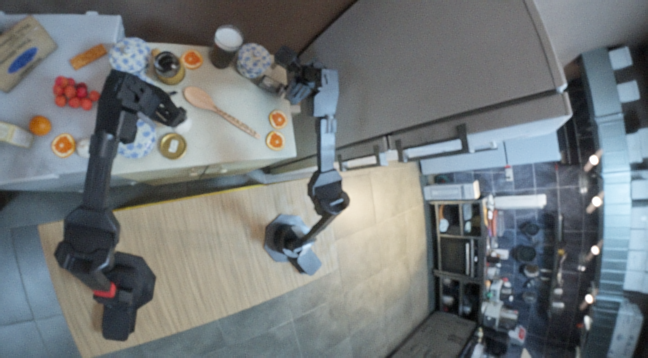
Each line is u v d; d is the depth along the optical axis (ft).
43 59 1.133
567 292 5.953
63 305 1.201
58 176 1.313
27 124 1.081
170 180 3.244
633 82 2.757
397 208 8.621
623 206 3.294
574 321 5.517
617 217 3.422
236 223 2.484
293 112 3.005
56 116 1.260
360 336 6.855
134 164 1.559
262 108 2.383
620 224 3.348
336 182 1.928
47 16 1.108
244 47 2.016
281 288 2.719
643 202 3.053
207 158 1.982
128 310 1.514
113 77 0.824
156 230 1.926
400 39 2.051
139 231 1.815
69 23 1.266
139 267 1.737
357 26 2.506
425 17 1.764
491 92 1.444
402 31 2.010
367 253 7.381
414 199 9.464
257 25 2.793
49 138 1.219
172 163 1.774
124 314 1.459
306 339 5.582
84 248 0.794
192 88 1.886
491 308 7.910
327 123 1.639
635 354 2.772
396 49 2.118
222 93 2.112
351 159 2.928
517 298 7.800
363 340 6.926
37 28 0.904
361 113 2.690
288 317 5.362
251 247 2.558
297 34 3.215
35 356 1.768
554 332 6.137
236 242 2.454
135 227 1.794
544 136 5.466
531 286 7.303
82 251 0.778
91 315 1.352
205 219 2.269
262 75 2.410
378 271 7.655
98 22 1.459
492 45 1.349
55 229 1.281
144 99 1.024
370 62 2.444
